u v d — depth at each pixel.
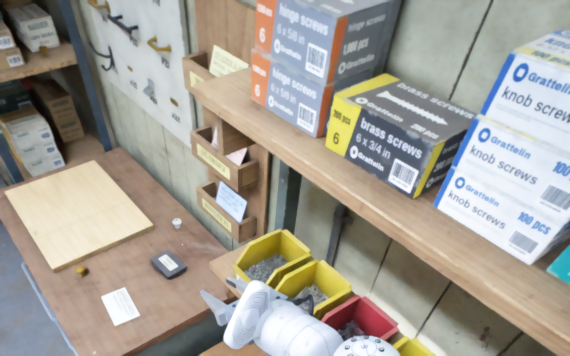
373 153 0.434
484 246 0.381
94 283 1.183
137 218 1.326
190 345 1.222
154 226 1.329
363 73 0.470
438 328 0.736
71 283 1.184
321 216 0.854
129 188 1.454
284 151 0.491
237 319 0.483
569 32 0.322
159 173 1.513
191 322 1.119
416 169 0.402
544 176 0.324
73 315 1.114
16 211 1.371
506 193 0.353
